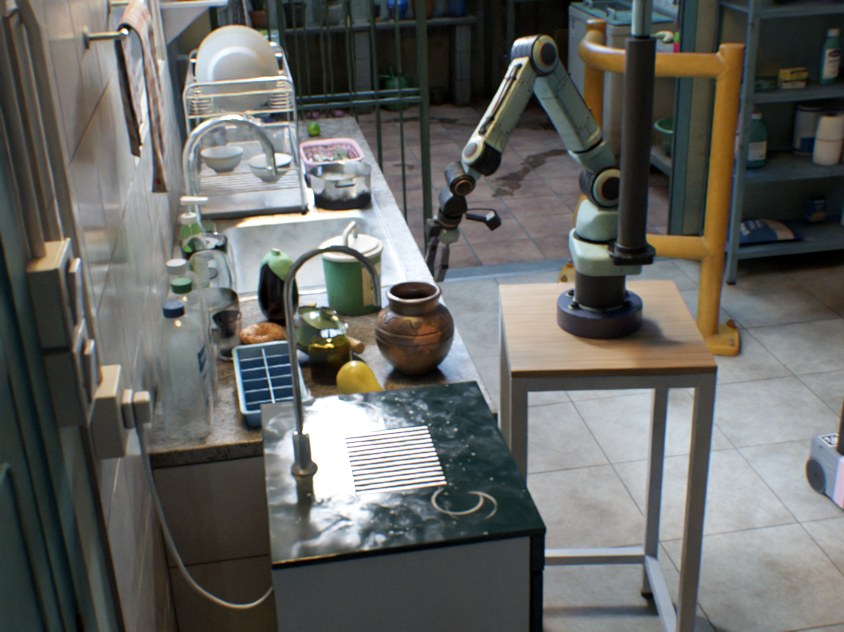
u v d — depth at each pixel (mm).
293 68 7505
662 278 4541
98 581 1247
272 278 2153
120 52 1635
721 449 3286
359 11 7422
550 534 2924
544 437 3392
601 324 2070
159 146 1674
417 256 2535
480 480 1500
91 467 1248
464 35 7310
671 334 2092
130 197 1871
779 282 4453
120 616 1338
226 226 2778
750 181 4272
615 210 2026
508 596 1433
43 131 1149
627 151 1893
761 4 4128
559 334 2112
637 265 1981
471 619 1439
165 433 1819
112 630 1305
